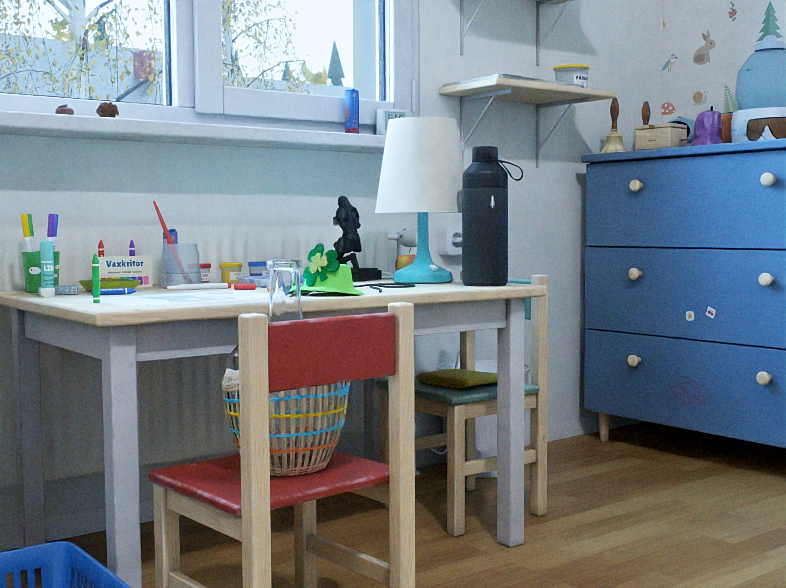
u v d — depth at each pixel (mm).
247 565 1186
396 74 2402
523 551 1873
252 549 1176
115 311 1352
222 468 1378
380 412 2164
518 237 2719
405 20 2411
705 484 2348
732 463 2553
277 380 1196
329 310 1570
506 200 1858
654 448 2730
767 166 2321
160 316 1391
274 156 2228
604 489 2309
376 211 1967
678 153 2499
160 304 1456
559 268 2827
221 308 1449
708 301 2470
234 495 1239
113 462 1392
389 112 2341
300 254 2216
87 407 1926
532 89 2428
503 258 1856
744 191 2373
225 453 2189
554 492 2286
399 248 2395
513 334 1867
